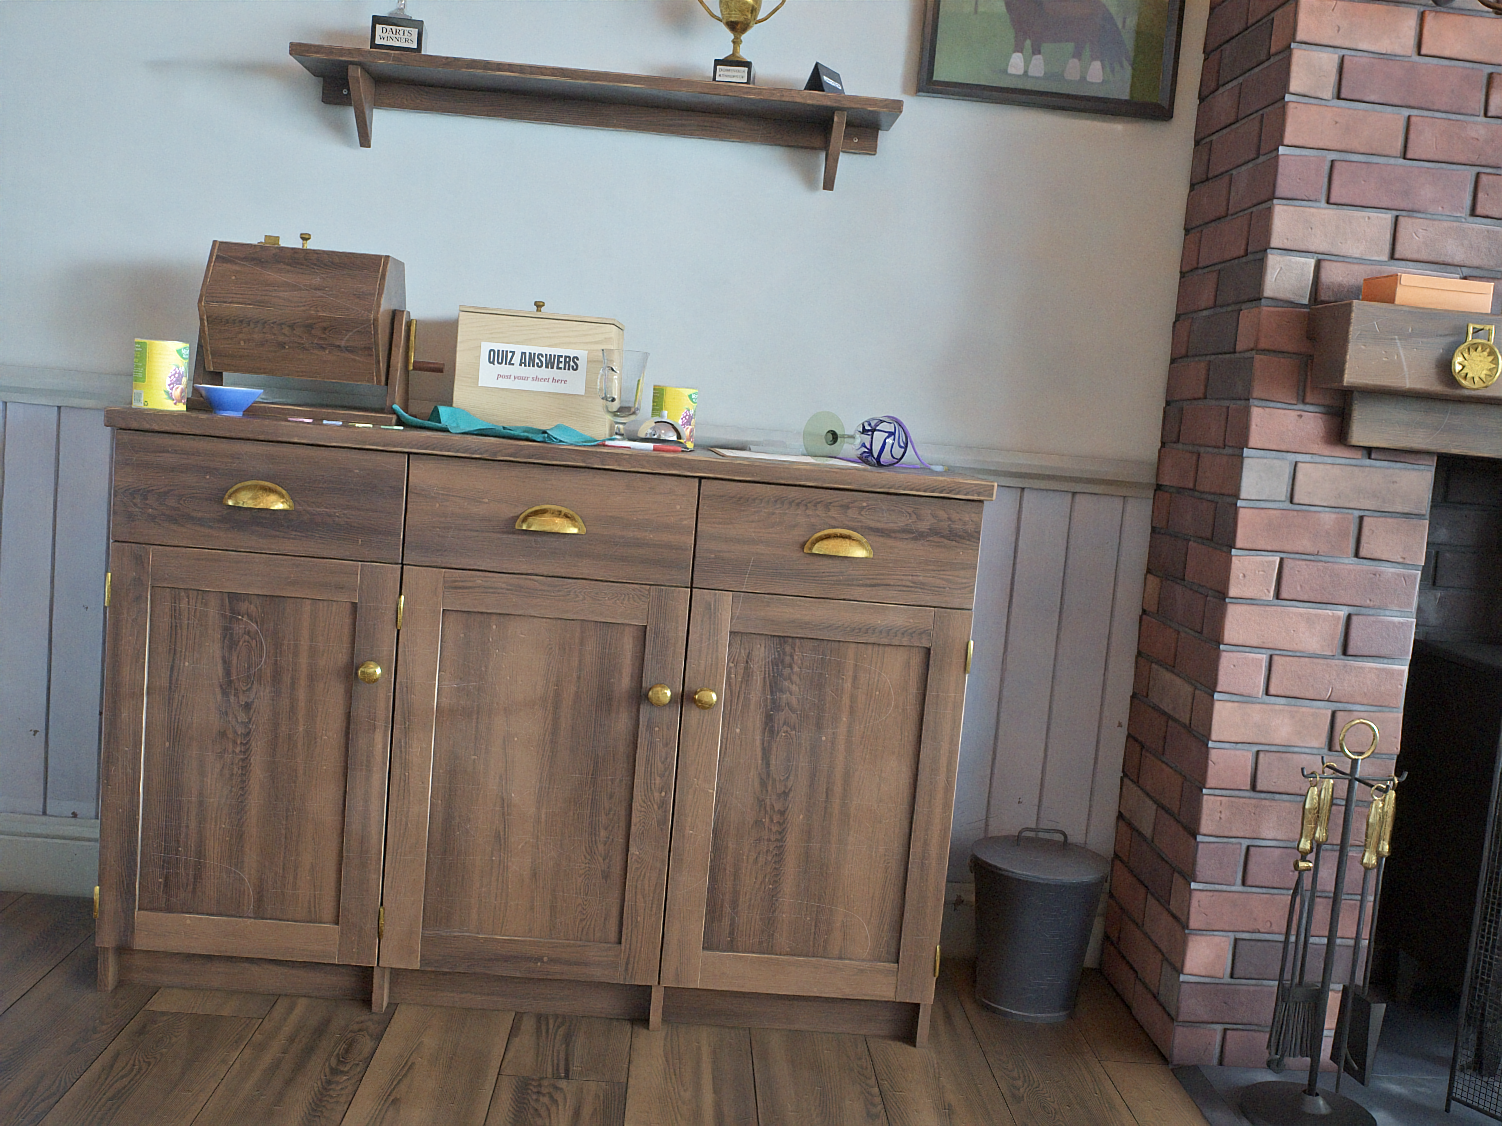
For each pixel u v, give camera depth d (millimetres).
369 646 2229
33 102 2554
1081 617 2726
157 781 2246
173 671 2229
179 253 2591
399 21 2438
